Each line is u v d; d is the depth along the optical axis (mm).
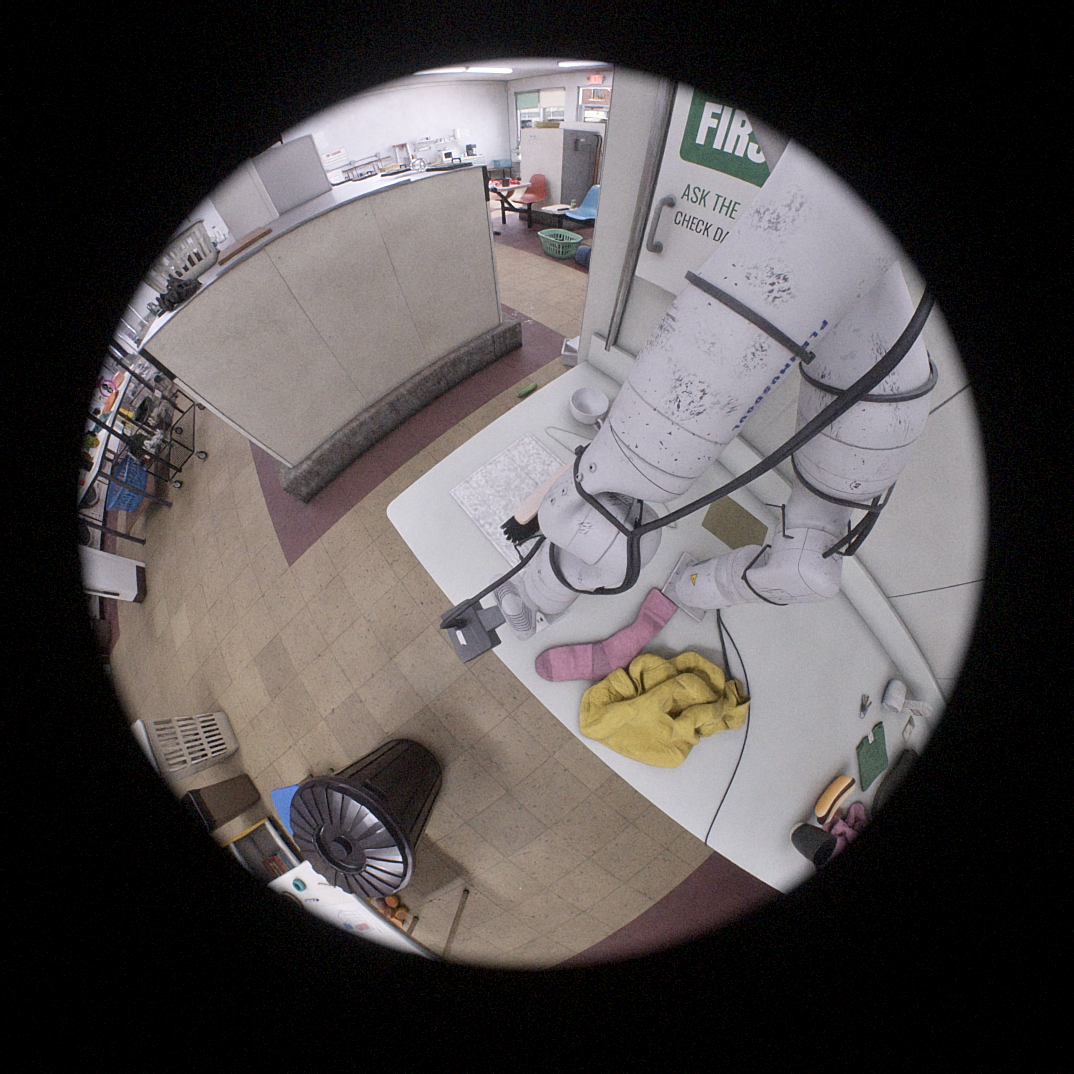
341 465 1594
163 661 1084
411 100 2389
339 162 2848
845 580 482
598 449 160
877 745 331
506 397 1818
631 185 321
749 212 50
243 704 1071
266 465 1683
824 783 332
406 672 1214
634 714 395
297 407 1163
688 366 97
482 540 576
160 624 1188
